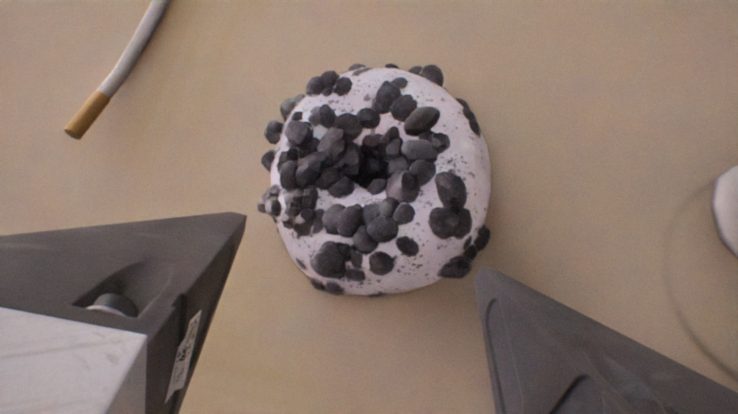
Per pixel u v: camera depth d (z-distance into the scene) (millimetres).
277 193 156
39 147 221
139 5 242
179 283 70
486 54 192
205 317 94
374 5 212
